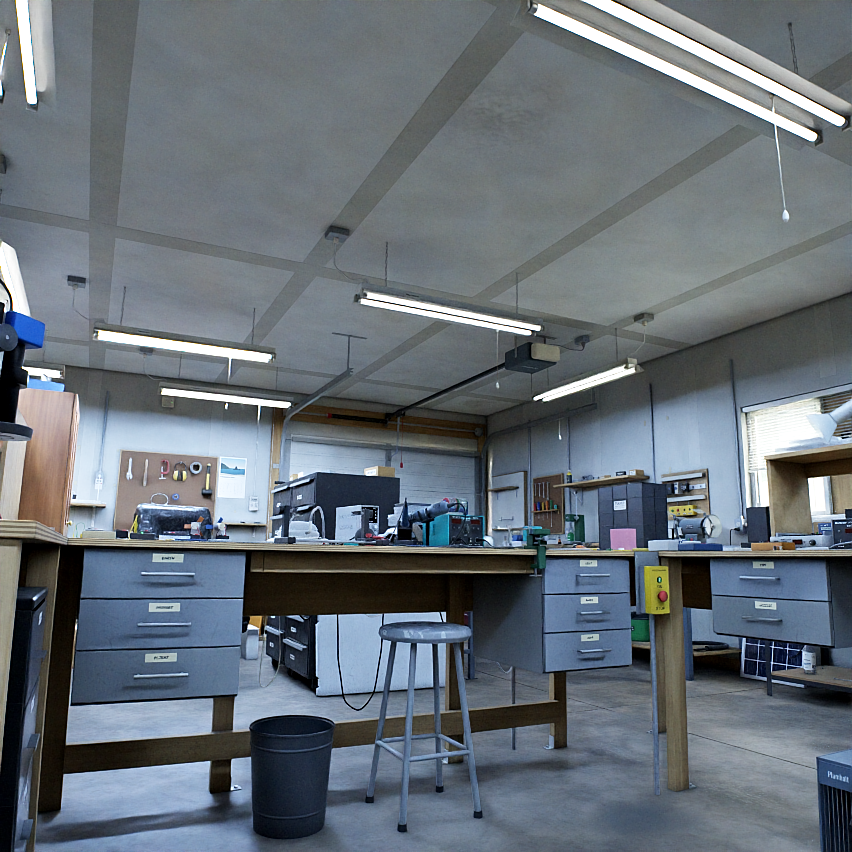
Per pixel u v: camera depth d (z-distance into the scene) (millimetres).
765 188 3253
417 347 5892
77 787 2308
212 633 1828
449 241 3896
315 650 4105
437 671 2394
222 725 2355
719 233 3726
